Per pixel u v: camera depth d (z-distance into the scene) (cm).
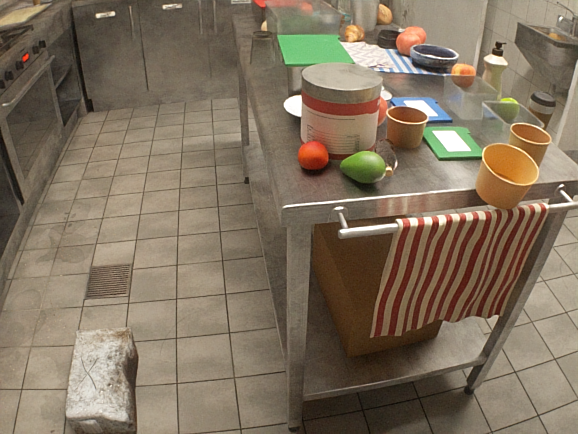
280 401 141.3
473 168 87.0
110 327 162.9
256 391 144.2
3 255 167.9
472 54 311.5
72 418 118.6
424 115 92.9
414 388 144.9
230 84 331.2
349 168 79.8
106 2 265.9
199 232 210.1
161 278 185.3
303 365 108.6
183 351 156.2
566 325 163.9
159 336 161.1
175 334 162.2
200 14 279.9
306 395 118.6
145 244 202.3
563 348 154.7
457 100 115.4
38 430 124.2
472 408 137.2
